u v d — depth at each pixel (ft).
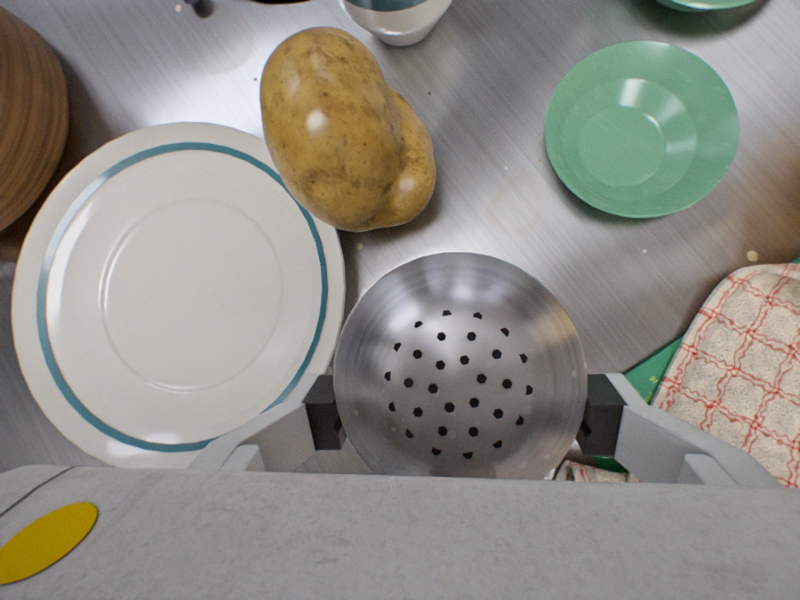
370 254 0.591
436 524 0.171
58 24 0.687
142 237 0.618
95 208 0.606
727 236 0.542
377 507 0.182
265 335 0.582
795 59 0.555
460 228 0.581
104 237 0.612
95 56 0.673
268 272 0.591
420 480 0.199
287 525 0.176
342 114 0.375
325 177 0.406
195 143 0.587
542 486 0.191
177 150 0.593
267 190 0.582
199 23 0.658
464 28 0.610
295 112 0.372
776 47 0.559
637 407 0.284
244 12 0.652
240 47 0.646
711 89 0.502
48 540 0.175
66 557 0.168
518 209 0.575
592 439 0.305
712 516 0.167
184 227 0.612
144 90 0.657
